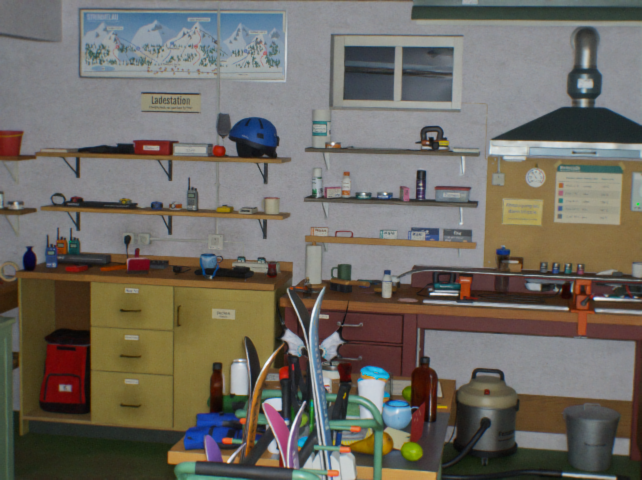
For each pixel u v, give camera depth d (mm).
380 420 3028
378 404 3477
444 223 5771
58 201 6139
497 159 5660
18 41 6071
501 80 5634
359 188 5829
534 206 5656
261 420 2903
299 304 2764
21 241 6206
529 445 5828
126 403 5712
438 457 3236
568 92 5404
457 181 5734
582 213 5615
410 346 5294
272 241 5947
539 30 5572
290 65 5818
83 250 6146
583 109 5327
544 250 5675
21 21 5522
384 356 5326
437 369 5868
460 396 5549
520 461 5601
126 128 6019
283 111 5854
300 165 5871
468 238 5708
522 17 4983
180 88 5939
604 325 5129
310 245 5657
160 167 6011
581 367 5732
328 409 3727
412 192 5782
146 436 5789
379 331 5316
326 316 5354
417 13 5072
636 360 5594
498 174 5631
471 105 5676
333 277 5820
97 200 6097
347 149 5615
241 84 5877
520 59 5605
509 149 5274
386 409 3491
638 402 5595
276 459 3186
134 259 5627
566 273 5612
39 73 6071
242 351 5565
